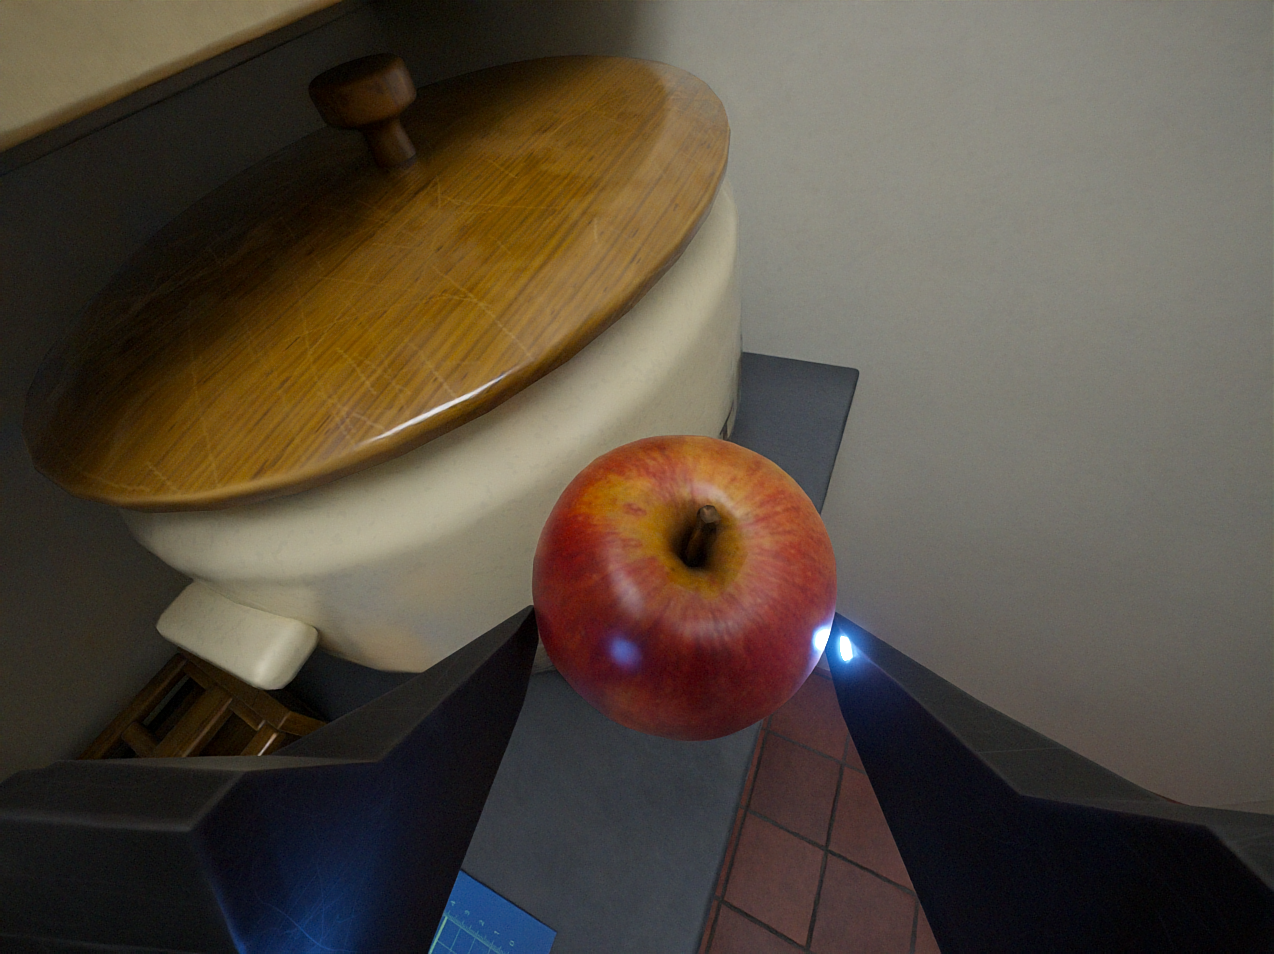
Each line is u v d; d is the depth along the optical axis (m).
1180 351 0.351
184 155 0.323
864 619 0.854
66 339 0.192
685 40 0.333
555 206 0.176
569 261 0.159
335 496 0.152
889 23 0.286
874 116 0.322
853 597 0.812
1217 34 0.242
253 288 0.176
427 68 0.424
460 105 0.258
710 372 0.226
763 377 0.483
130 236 0.309
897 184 0.345
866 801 0.961
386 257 0.172
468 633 0.213
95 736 0.355
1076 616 0.616
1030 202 0.322
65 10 0.097
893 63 0.299
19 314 0.277
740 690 0.089
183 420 0.144
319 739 0.074
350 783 0.064
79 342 0.182
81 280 0.295
